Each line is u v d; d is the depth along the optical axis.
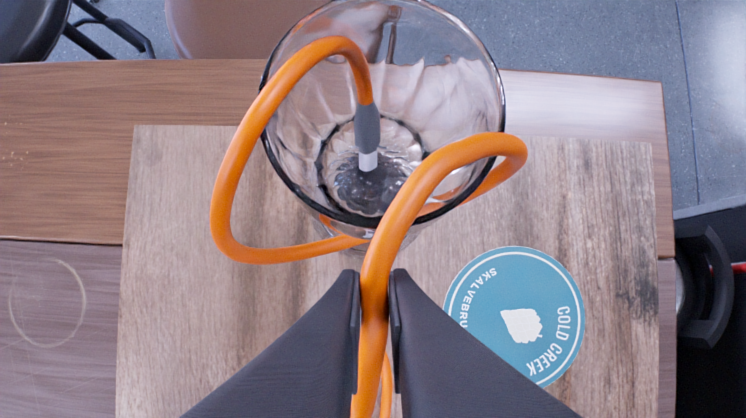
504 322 0.340
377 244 0.125
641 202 0.358
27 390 0.324
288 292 0.340
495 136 0.146
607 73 1.369
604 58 1.376
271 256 0.222
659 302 0.349
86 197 0.346
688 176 1.334
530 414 0.065
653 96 0.372
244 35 0.663
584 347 0.341
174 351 0.332
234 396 0.071
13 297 0.333
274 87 0.157
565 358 0.337
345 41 0.186
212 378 0.330
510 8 1.387
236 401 0.070
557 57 1.370
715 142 1.353
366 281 0.125
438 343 0.089
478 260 0.345
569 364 0.337
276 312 0.338
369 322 0.127
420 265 0.346
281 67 0.162
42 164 0.348
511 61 1.363
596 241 0.352
